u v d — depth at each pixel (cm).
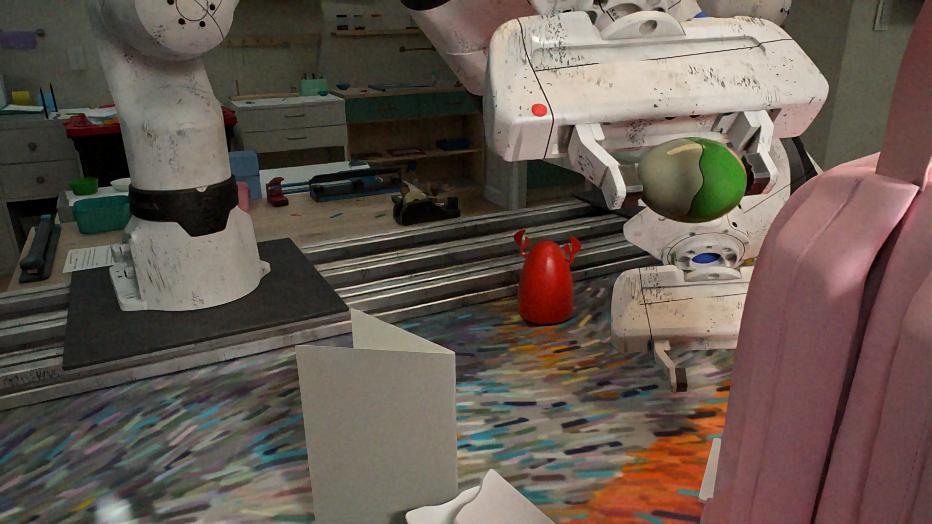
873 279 24.6
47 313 84.7
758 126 37.3
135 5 62.1
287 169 215.7
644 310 64.4
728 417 37.6
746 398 34.7
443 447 46.6
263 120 369.2
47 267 126.9
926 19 21.2
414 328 83.3
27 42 336.0
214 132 75.7
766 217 73.0
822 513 26.8
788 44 40.1
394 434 46.7
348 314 81.4
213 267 78.3
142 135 72.1
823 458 26.8
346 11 409.1
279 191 169.2
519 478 56.4
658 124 38.5
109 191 191.1
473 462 58.5
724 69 38.5
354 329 51.3
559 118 35.6
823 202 26.5
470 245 100.2
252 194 179.2
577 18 38.2
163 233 75.8
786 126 39.6
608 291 93.6
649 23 39.3
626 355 76.3
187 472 57.6
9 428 63.9
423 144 457.4
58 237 144.2
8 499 54.6
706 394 68.4
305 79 406.8
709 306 63.2
